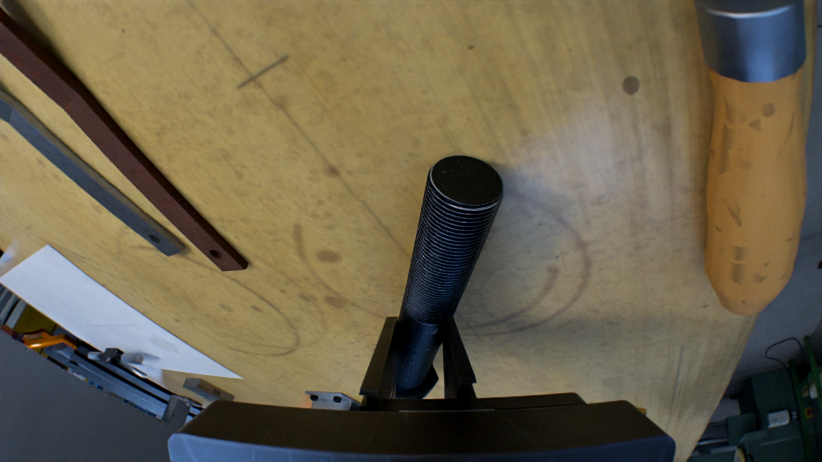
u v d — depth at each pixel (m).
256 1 0.084
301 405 0.391
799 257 1.104
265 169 0.128
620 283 0.135
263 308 0.215
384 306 0.182
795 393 1.613
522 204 0.117
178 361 0.377
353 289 0.176
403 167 0.116
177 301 0.241
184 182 0.143
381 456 0.065
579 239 0.122
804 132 0.071
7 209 0.208
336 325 0.210
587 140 0.094
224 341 0.280
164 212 0.155
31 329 1.762
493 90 0.091
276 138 0.117
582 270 0.134
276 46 0.093
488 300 0.161
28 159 0.156
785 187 0.062
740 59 0.051
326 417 0.080
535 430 0.070
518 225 0.124
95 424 0.455
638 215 0.109
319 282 0.178
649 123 0.086
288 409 0.083
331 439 0.070
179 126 0.121
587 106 0.087
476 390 0.248
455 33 0.082
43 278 0.298
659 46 0.071
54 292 0.322
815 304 1.268
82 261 0.236
